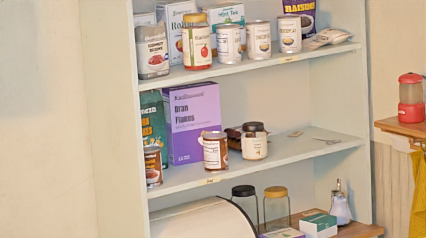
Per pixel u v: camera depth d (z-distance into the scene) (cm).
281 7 393.2
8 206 348.8
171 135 365.6
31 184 352.2
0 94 342.0
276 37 393.8
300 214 408.6
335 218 384.0
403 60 371.2
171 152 367.7
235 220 362.3
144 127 357.5
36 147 351.3
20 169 349.3
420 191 366.3
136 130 334.8
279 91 397.9
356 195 394.8
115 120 343.9
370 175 389.6
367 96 383.6
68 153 357.9
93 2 342.3
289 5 384.4
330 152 378.4
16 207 350.4
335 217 384.0
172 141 365.6
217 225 358.6
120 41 333.2
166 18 356.1
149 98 357.6
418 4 361.0
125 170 344.3
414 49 366.1
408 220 382.6
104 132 350.9
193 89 365.3
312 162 411.0
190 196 383.2
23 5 342.0
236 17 371.4
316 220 381.4
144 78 339.3
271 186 402.0
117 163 347.6
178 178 353.5
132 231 347.5
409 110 355.3
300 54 365.3
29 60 345.8
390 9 371.9
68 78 354.1
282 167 403.6
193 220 358.0
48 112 351.9
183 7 359.7
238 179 393.5
